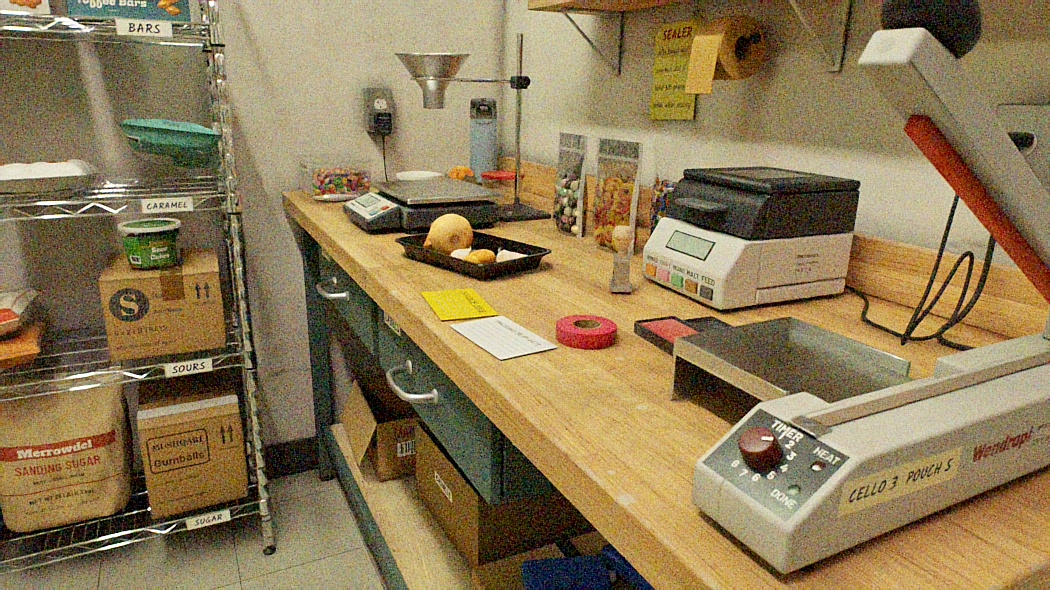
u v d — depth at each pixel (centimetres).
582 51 169.1
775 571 42.2
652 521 46.8
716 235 93.8
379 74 192.8
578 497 54.6
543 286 102.2
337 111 190.2
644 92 149.2
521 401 64.4
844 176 107.1
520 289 100.4
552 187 182.1
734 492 43.4
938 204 94.4
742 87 123.9
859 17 101.8
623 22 153.0
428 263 114.0
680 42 136.9
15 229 163.3
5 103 156.2
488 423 74.7
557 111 183.1
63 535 180.7
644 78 148.6
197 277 154.4
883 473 42.4
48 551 150.8
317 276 190.5
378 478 175.3
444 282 103.1
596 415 61.9
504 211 157.0
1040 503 49.9
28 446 150.9
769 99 118.7
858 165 104.7
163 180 167.6
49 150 162.3
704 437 58.4
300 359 203.9
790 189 89.7
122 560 171.8
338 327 206.7
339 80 188.3
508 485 77.6
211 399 170.5
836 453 42.0
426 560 146.4
